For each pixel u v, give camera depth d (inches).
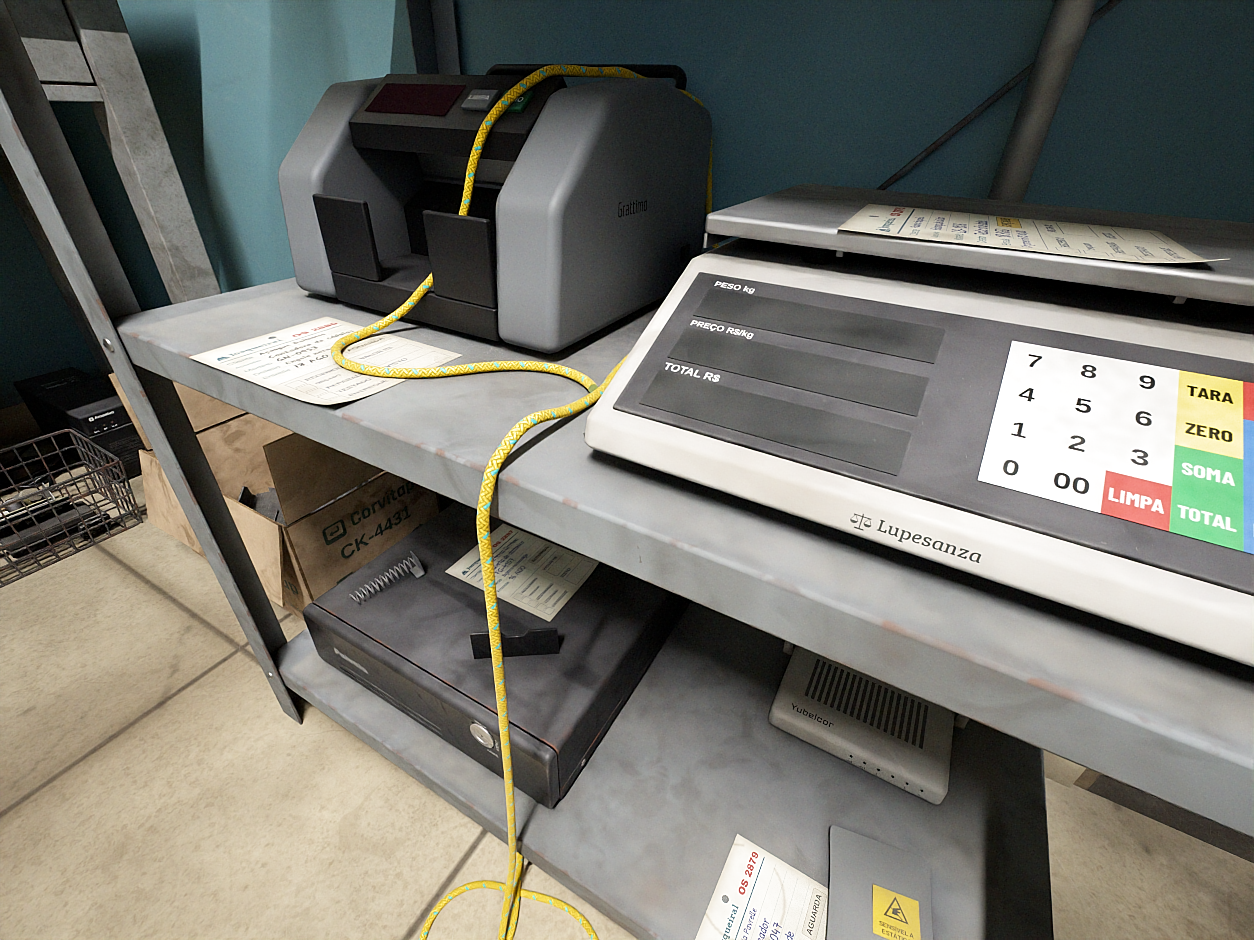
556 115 14.35
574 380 14.57
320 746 26.41
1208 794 6.78
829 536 9.55
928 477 8.48
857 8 17.20
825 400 9.64
